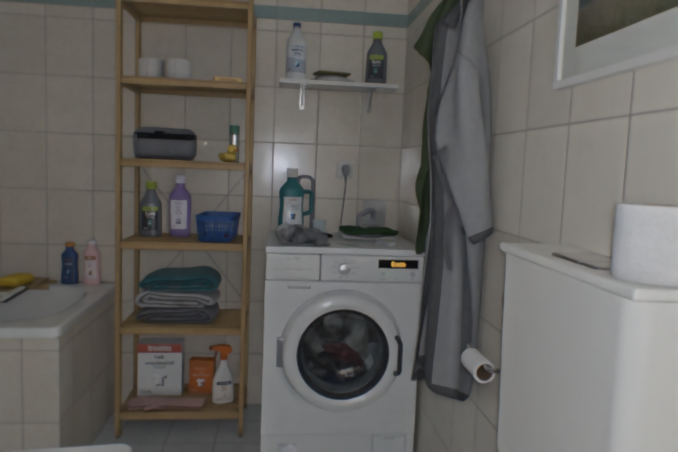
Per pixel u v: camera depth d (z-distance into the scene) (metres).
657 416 0.709
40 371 1.918
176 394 2.553
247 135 2.295
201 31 2.565
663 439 0.713
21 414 1.926
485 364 1.331
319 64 2.631
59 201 2.576
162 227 2.633
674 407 0.709
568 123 1.135
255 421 2.573
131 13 2.373
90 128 2.559
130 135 2.579
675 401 0.709
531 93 1.308
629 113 0.936
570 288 0.839
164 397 2.468
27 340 1.904
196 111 2.597
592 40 1.032
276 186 2.667
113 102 2.557
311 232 2.227
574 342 0.825
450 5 1.807
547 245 1.080
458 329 1.549
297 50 2.492
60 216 2.583
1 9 2.473
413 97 2.490
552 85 1.207
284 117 2.639
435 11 1.837
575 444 0.819
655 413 0.708
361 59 2.648
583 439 0.797
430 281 1.593
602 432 0.751
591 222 1.041
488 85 1.507
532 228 1.282
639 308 0.696
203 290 2.405
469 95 1.453
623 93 0.955
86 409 2.231
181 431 2.449
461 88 1.458
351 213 2.715
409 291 2.181
